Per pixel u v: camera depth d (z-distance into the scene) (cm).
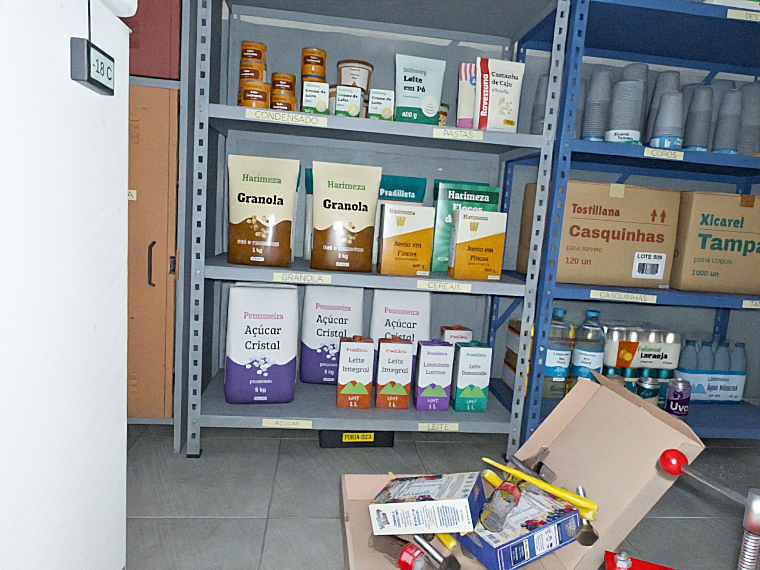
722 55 174.2
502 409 158.2
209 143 155.1
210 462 136.9
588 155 164.5
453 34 170.2
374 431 151.6
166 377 136.1
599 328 152.6
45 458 42.8
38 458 41.7
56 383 43.9
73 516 48.6
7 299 36.3
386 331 167.0
